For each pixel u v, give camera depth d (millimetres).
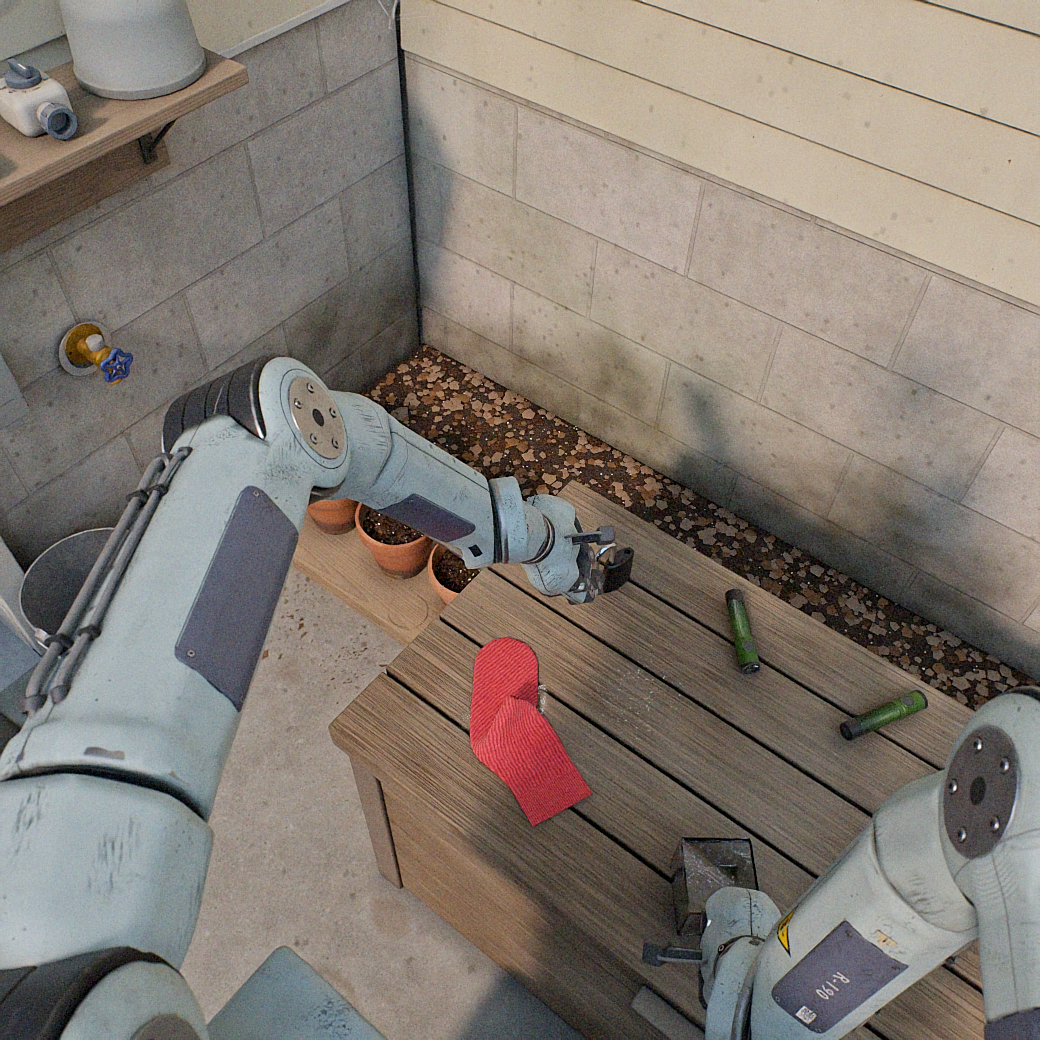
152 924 379
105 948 360
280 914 1565
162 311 1725
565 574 1064
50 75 1313
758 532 2084
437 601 1755
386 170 2023
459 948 1536
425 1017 1473
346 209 1984
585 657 1246
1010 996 366
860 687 1226
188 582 488
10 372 1455
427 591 1769
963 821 422
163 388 1820
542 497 1080
